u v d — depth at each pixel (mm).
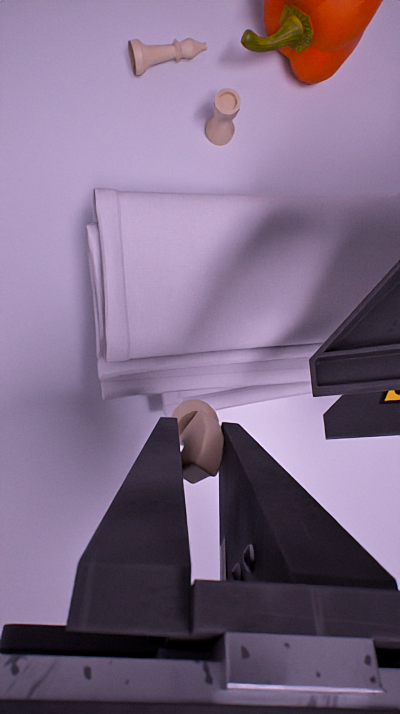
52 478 312
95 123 315
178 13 321
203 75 323
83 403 314
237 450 138
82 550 314
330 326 278
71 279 313
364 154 334
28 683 63
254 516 106
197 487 322
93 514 315
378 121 335
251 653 64
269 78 327
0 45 309
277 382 286
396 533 337
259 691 65
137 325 243
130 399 317
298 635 67
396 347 128
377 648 74
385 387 128
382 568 82
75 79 314
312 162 330
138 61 300
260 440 326
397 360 130
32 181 311
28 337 311
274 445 327
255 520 105
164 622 69
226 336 258
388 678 69
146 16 319
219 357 275
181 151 321
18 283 310
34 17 311
